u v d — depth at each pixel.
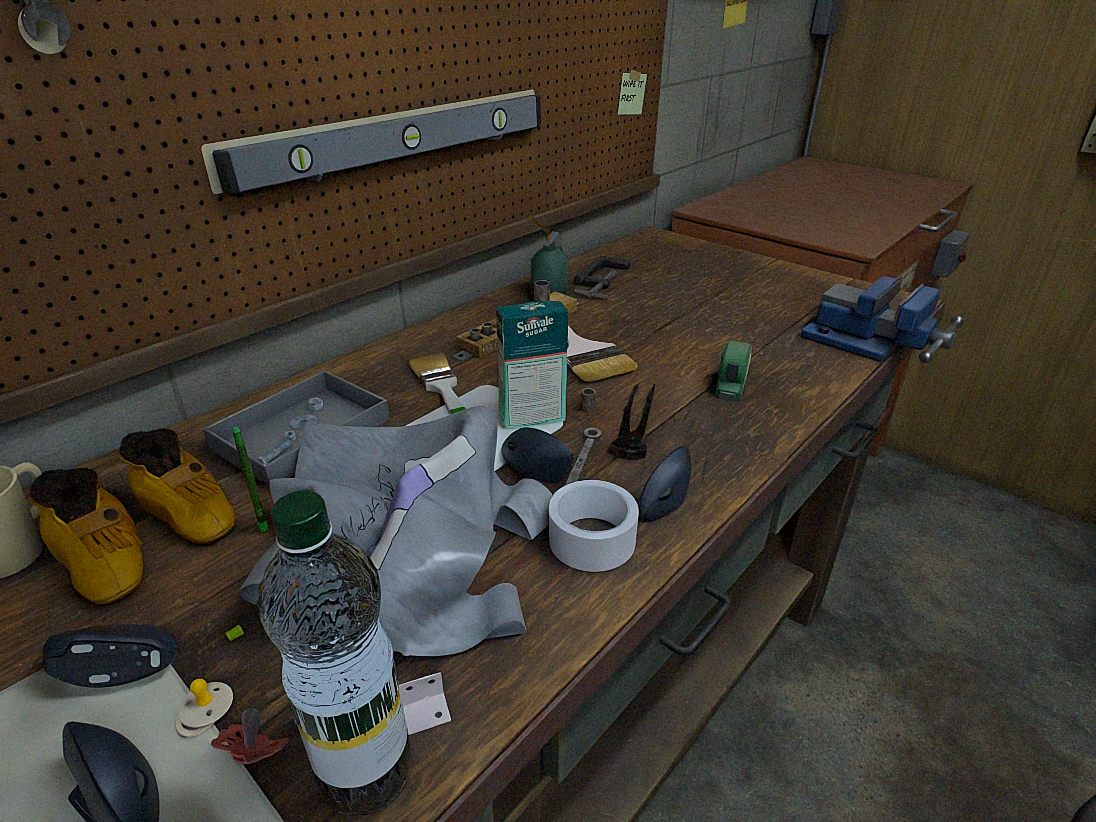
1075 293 1.970
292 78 0.948
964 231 2.085
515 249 1.435
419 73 1.094
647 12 1.455
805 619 1.826
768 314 1.338
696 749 1.553
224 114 0.899
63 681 0.618
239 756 0.570
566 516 0.825
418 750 0.598
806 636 1.814
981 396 2.243
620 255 1.597
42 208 0.790
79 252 0.832
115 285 0.875
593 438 0.977
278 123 0.955
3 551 0.743
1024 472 2.252
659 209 1.797
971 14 1.871
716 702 1.444
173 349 0.948
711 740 1.572
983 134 1.959
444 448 0.786
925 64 1.981
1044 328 2.053
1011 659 1.763
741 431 1.004
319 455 0.893
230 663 0.671
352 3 0.973
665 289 1.434
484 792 0.588
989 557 2.061
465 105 1.184
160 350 0.935
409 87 1.090
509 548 0.802
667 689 1.468
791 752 1.550
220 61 0.873
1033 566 2.033
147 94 0.826
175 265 0.920
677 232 1.778
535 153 1.354
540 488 0.840
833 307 1.227
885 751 1.555
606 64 1.417
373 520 0.811
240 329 1.011
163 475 0.814
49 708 0.624
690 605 0.919
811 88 2.201
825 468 1.228
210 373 1.029
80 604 0.730
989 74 1.897
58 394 0.862
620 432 1.001
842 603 1.908
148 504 0.810
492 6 1.154
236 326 1.005
